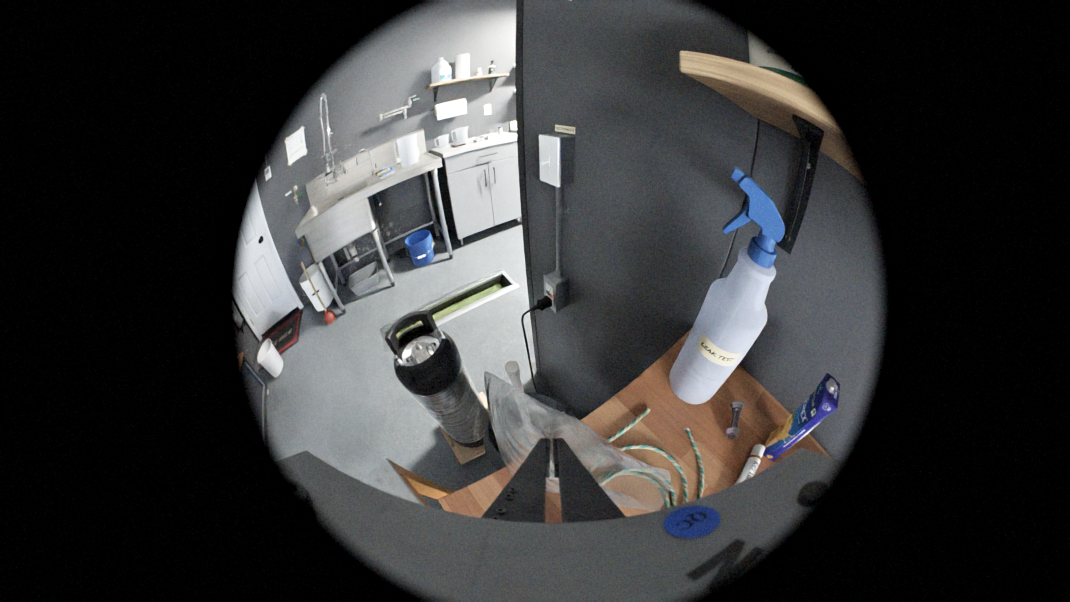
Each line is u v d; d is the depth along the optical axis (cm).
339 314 169.5
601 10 23.5
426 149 194.7
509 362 50.3
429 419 118.0
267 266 122.1
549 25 33.4
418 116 167.7
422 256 206.0
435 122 182.5
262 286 122.2
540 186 68.1
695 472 26.7
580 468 9.0
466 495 25.2
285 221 123.0
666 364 40.2
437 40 119.8
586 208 57.5
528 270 96.3
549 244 77.2
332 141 122.9
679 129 30.8
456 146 179.3
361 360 139.8
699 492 23.9
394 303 179.8
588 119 43.8
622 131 39.5
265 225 102.7
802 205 20.0
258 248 104.5
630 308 59.8
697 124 27.9
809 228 20.6
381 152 163.0
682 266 43.2
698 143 29.6
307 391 112.2
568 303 82.2
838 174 13.0
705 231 36.3
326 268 182.4
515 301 181.8
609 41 28.3
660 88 28.6
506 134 209.4
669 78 26.2
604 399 89.9
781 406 31.2
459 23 115.7
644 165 39.9
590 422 33.8
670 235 42.6
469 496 25.2
